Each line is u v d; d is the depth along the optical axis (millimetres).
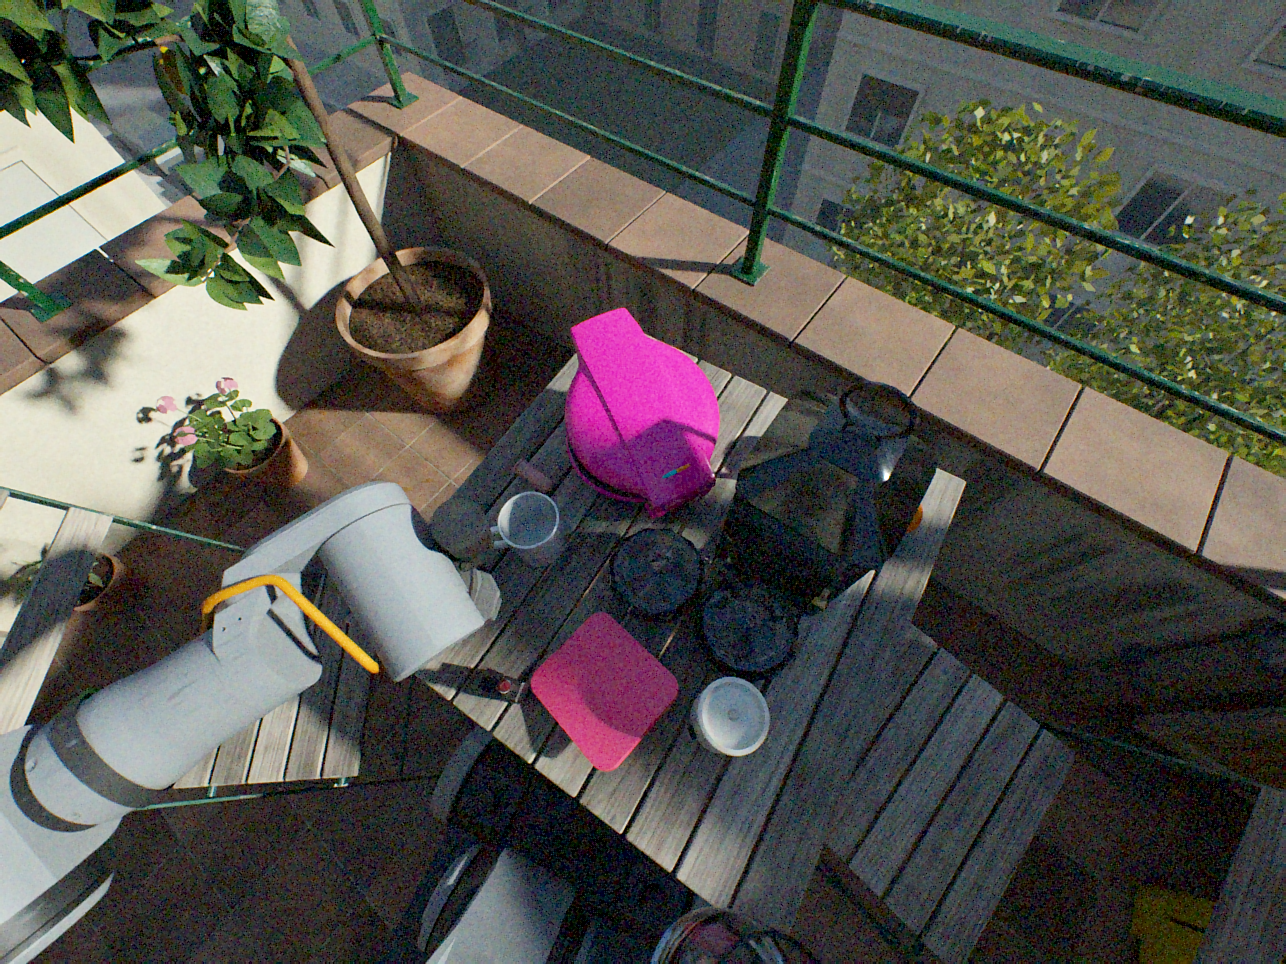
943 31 654
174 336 1310
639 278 1266
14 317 1165
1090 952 1033
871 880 722
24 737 303
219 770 808
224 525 1519
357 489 330
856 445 430
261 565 313
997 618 1335
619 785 561
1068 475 909
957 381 1008
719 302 1123
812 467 458
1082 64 600
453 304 1465
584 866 965
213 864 1143
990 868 724
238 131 778
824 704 591
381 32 1377
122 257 1246
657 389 639
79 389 1217
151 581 1447
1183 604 948
